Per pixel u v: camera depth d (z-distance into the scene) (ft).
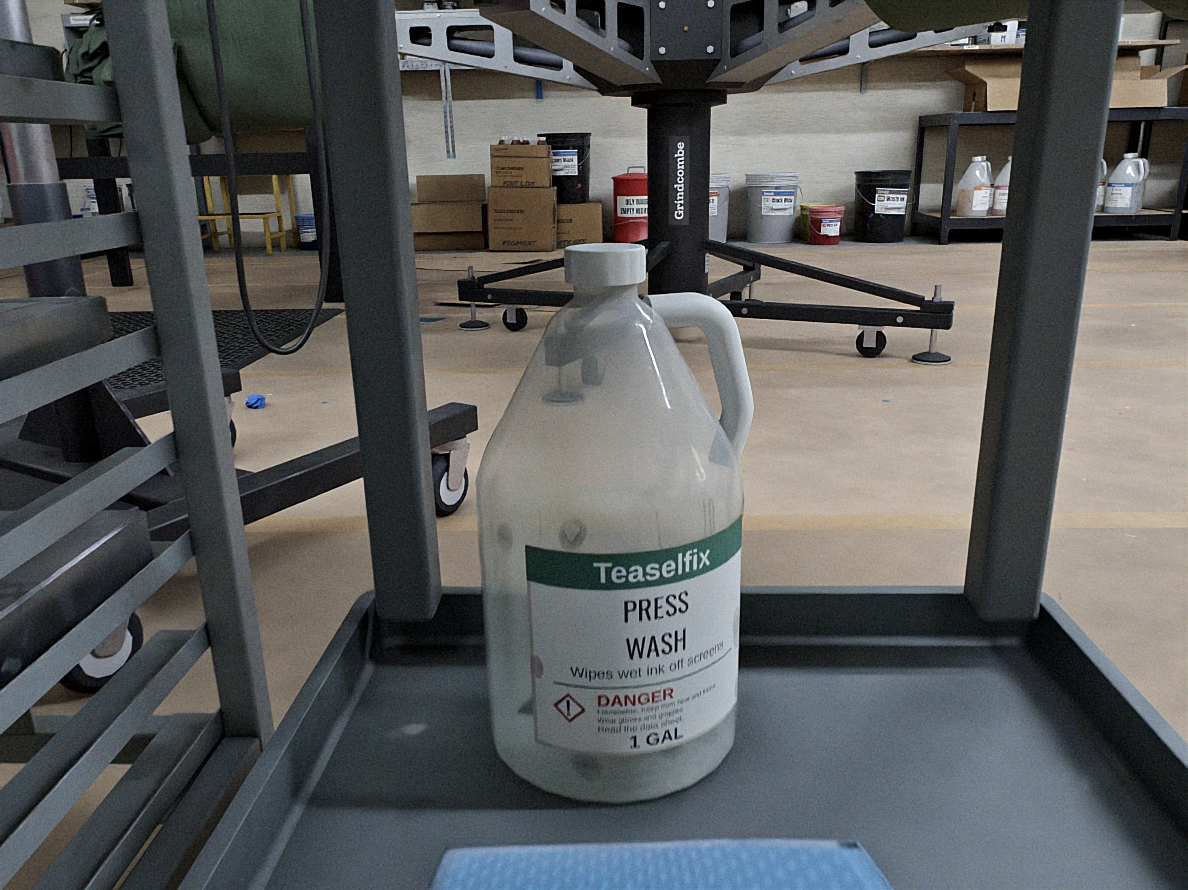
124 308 11.325
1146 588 3.732
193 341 1.936
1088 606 3.599
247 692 2.196
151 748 2.170
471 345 8.704
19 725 2.251
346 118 1.778
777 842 1.306
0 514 2.005
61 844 2.469
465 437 4.576
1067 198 1.771
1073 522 4.385
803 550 4.152
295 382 7.438
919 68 17.125
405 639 2.298
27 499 3.559
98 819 1.941
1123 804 1.685
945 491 4.813
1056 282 1.821
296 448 5.762
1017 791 1.725
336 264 11.239
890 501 4.696
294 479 3.682
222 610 2.131
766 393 6.789
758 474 5.123
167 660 2.100
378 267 1.864
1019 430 1.916
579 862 1.234
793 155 17.682
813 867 1.229
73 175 11.041
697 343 8.566
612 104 17.527
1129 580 3.803
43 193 3.552
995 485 1.965
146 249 1.881
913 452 5.428
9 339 1.588
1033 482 1.949
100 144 12.680
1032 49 1.758
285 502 3.659
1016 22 15.837
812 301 10.706
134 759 2.268
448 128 17.777
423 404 2.032
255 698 2.210
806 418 6.148
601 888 1.163
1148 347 7.988
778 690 2.061
